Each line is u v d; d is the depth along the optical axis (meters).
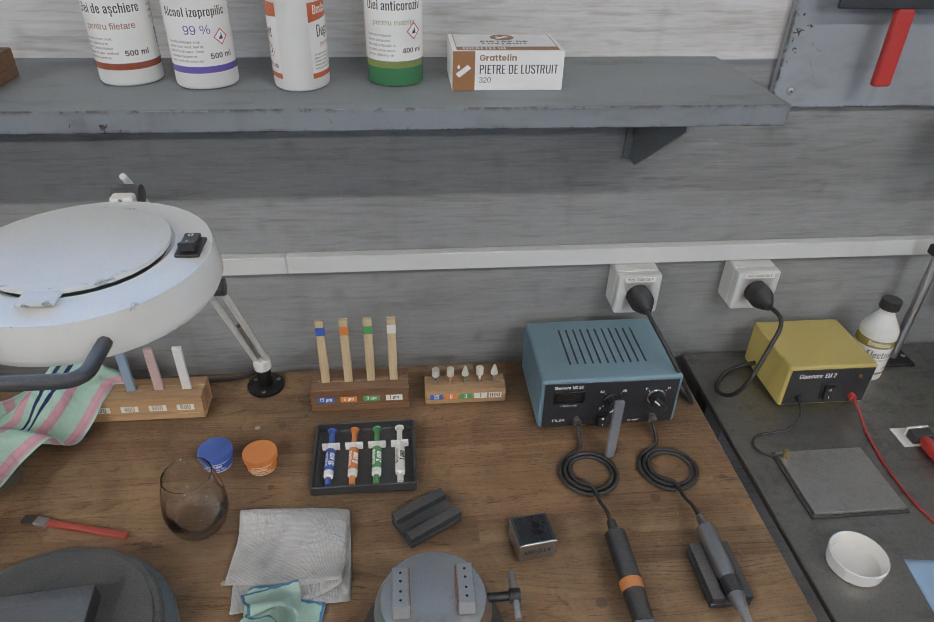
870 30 0.947
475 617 0.706
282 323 1.146
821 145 1.056
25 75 0.814
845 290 1.219
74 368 1.023
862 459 1.026
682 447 1.050
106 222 0.528
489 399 1.125
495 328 1.194
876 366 1.097
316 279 1.105
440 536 0.905
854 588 0.854
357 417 1.090
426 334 1.187
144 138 0.952
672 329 1.232
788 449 1.023
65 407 1.022
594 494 0.958
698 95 0.804
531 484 0.982
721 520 0.936
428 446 1.040
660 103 0.775
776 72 0.974
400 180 1.023
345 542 0.881
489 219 1.073
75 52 0.882
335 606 0.819
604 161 1.037
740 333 1.253
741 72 0.979
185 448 1.027
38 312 0.439
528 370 1.126
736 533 0.919
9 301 0.446
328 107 0.739
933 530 0.930
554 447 1.044
